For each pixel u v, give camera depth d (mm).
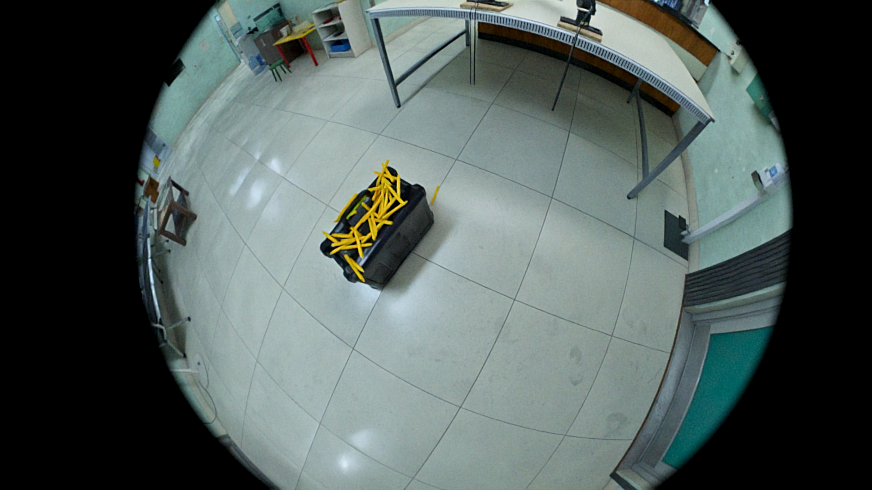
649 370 800
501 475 631
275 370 831
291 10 1590
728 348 475
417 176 1294
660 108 1613
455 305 1021
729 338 503
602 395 788
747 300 430
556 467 623
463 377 886
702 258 902
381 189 830
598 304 989
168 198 873
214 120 2038
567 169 1300
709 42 629
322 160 1381
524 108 1514
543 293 1030
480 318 995
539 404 809
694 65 949
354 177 1309
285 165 1394
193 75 1935
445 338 961
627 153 1365
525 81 1661
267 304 992
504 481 609
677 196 1225
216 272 1049
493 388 859
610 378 823
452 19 2360
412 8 728
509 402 825
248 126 1707
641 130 1203
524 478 609
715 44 636
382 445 713
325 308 1006
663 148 1409
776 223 303
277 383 797
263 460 465
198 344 771
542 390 839
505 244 1130
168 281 945
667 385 729
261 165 1423
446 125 1448
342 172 1329
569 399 804
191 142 1960
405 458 684
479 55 1850
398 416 795
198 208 1305
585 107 1546
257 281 1045
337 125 1514
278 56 2101
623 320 942
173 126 1994
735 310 518
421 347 944
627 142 1409
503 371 891
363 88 1693
